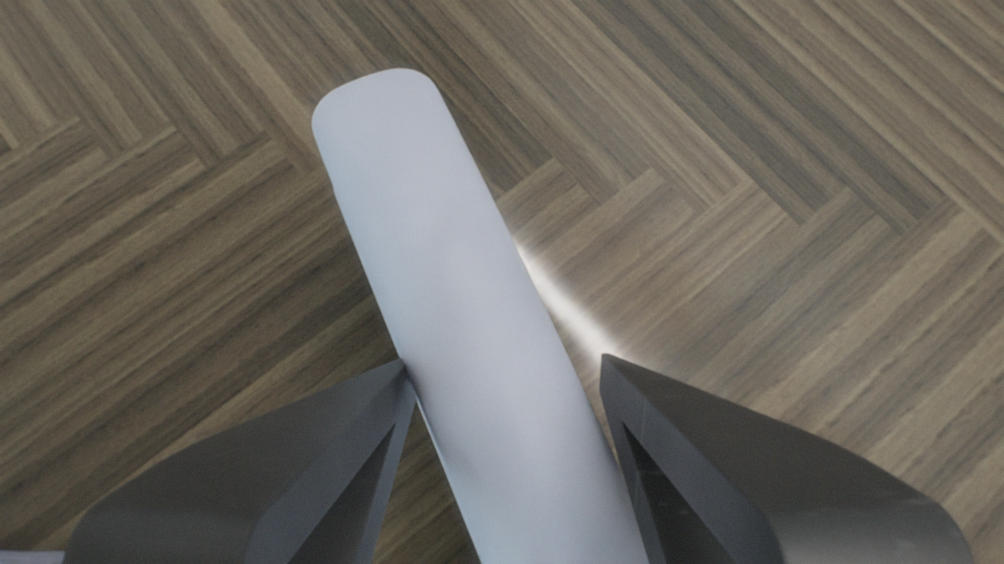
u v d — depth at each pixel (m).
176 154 0.267
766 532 0.070
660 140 0.271
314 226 0.258
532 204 0.262
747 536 0.075
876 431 0.237
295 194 0.262
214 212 0.260
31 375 0.240
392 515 0.227
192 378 0.240
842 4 0.292
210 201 0.261
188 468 0.083
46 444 0.233
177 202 0.261
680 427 0.096
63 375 0.240
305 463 0.085
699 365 0.243
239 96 0.275
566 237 0.258
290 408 0.106
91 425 0.235
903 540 0.067
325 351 0.243
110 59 0.280
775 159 0.269
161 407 0.237
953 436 0.237
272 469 0.083
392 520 0.226
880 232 0.260
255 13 0.288
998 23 0.290
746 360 0.244
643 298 0.251
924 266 0.256
